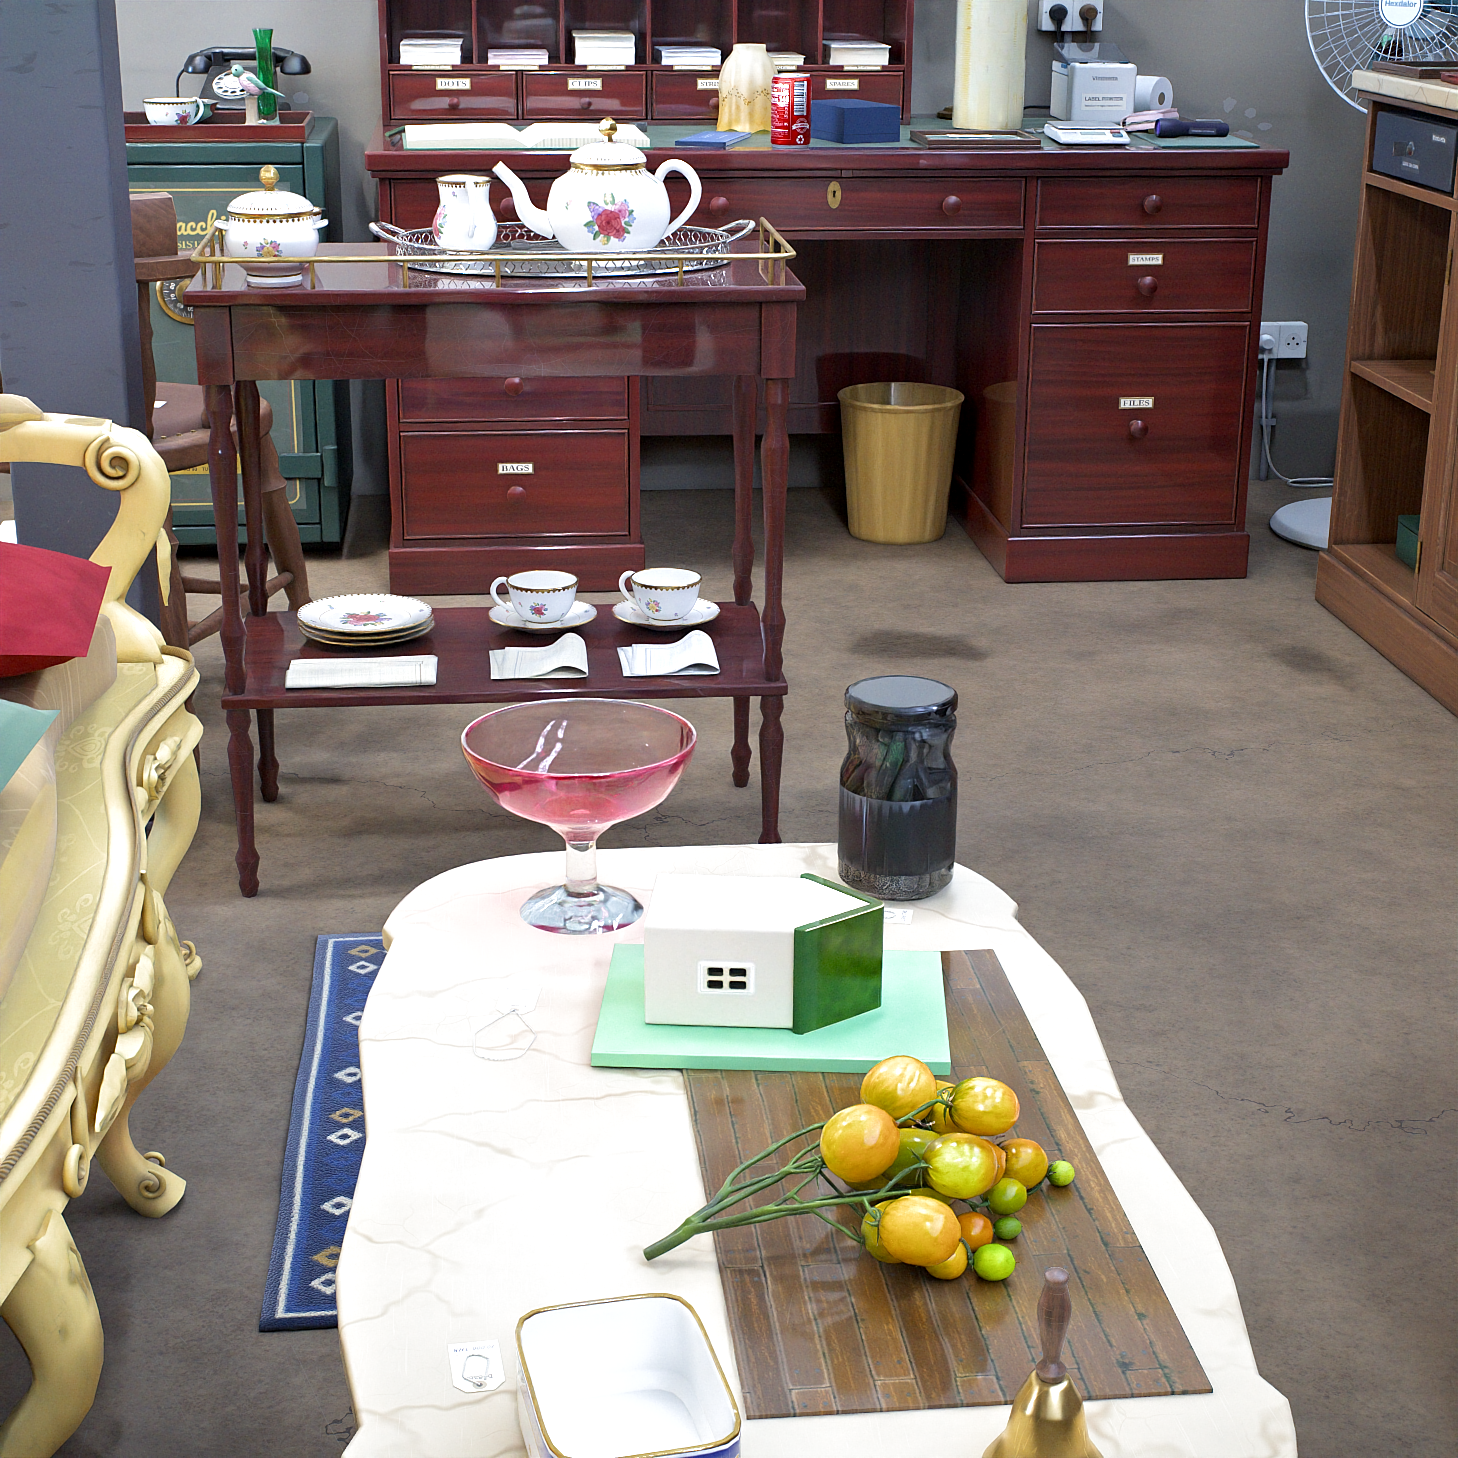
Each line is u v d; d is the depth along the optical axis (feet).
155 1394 6.437
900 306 15.324
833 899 5.200
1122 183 13.458
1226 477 14.087
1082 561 14.118
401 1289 4.243
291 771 11.004
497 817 10.479
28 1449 5.428
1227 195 13.543
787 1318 4.151
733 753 10.799
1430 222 13.099
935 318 15.373
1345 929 9.417
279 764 11.091
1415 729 11.701
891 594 13.885
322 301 8.818
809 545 14.917
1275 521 15.289
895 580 14.170
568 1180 4.607
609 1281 4.273
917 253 15.225
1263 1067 8.298
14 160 9.355
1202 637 13.129
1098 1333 4.116
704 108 14.471
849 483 15.020
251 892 9.610
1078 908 9.590
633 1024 5.154
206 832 10.282
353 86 15.215
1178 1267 4.333
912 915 5.821
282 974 8.941
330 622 10.011
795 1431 3.860
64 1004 5.875
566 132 13.358
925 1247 4.093
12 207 9.411
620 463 13.670
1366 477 13.538
